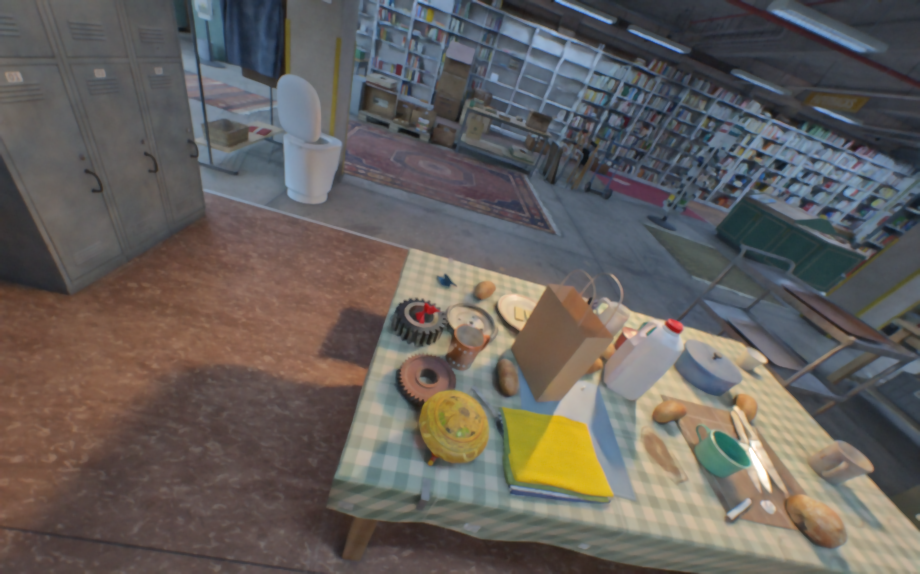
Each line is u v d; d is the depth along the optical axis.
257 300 1.743
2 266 1.369
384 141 4.798
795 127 8.896
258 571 0.951
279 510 1.075
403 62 7.953
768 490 0.784
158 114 1.620
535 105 8.349
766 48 5.218
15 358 1.194
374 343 1.749
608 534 0.632
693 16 6.419
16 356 1.200
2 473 0.953
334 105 2.666
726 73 7.664
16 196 1.175
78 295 1.462
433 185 3.943
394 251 2.527
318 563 1.002
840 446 0.901
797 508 0.747
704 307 2.232
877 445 2.402
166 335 1.437
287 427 1.285
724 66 7.372
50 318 1.345
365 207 2.967
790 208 5.475
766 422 1.017
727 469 0.759
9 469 0.964
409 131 5.670
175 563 0.915
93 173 1.366
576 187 5.959
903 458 2.370
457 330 0.806
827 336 3.851
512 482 0.617
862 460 0.871
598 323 0.743
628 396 0.902
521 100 8.299
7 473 0.956
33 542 0.869
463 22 7.450
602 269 3.463
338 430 1.335
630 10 5.986
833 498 0.848
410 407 0.692
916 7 3.664
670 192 9.222
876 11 4.017
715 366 1.038
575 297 0.819
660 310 3.101
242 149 3.159
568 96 8.197
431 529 1.160
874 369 3.519
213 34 5.519
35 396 1.122
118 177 1.506
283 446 1.228
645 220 5.761
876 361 3.721
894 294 3.456
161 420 1.177
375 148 4.408
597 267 3.466
